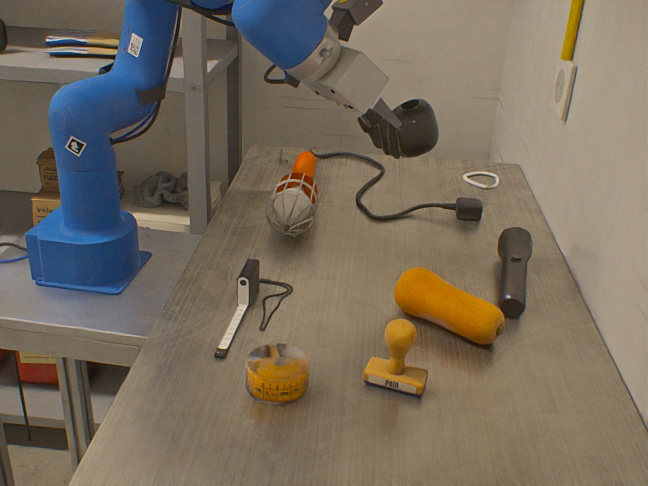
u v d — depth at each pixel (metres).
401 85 1.642
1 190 1.846
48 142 1.786
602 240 0.856
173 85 1.299
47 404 1.741
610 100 0.868
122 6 1.617
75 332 0.914
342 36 0.794
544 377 0.741
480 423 0.672
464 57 1.601
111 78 0.960
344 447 0.634
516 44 1.478
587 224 0.917
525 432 0.663
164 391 0.692
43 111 1.750
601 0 0.936
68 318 0.929
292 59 0.755
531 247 0.942
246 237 1.003
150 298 0.983
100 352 0.925
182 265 1.073
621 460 0.636
